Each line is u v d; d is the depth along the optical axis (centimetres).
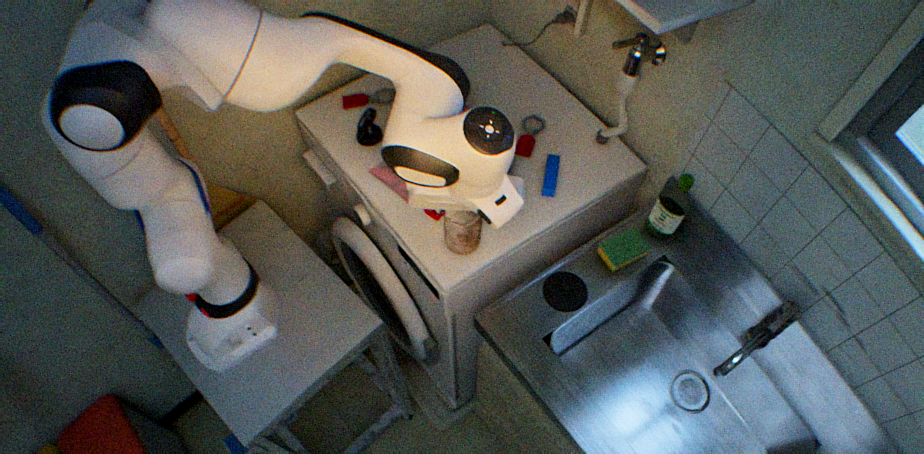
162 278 66.8
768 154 83.9
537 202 101.0
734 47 74.0
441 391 178.0
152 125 80.6
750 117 81.3
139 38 36.3
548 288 106.7
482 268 97.5
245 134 99.0
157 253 65.3
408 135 60.6
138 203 58.1
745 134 84.8
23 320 90.4
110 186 53.2
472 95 104.8
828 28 59.6
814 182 80.2
